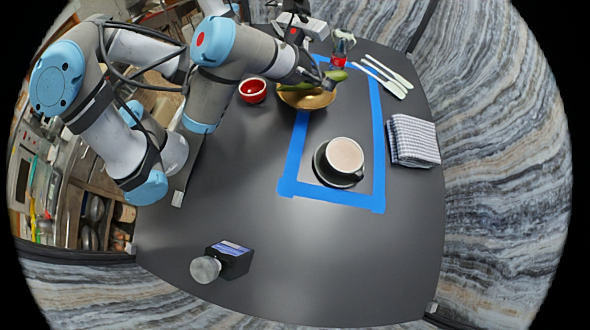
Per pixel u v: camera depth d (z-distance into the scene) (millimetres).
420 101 541
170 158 365
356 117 495
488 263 179
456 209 356
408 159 406
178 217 395
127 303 164
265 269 363
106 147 133
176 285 336
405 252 370
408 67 619
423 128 414
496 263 153
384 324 306
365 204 412
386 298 332
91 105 83
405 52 655
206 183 425
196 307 283
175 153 374
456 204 360
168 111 1264
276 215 403
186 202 408
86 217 666
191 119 205
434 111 505
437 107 484
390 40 633
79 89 58
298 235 389
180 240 376
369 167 443
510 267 103
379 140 471
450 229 362
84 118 81
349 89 534
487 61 176
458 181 366
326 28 185
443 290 295
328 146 389
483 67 203
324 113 496
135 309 163
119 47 102
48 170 255
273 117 489
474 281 200
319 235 389
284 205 411
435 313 270
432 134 415
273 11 628
